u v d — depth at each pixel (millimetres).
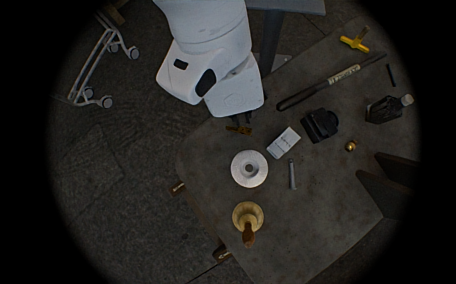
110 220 1288
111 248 1251
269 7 545
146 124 1383
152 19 1557
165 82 186
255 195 439
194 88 172
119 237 1260
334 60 475
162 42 1496
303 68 480
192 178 460
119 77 1483
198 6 127
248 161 452
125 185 1321
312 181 431
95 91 1489
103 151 1385
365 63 446
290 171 429
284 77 480
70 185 1371
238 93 259
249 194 441
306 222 417
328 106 457
